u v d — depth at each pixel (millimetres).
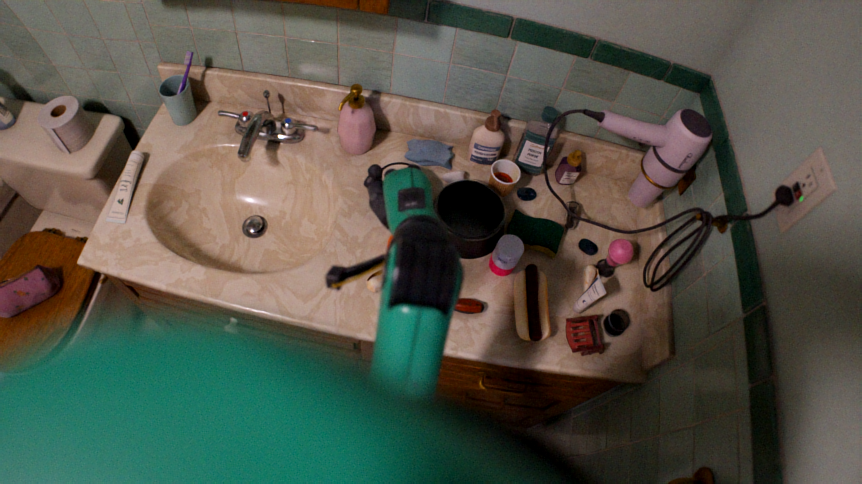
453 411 148
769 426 494
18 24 900
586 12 765
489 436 145
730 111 742
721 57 776
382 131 1075
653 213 961
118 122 1110
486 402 1197
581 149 1032
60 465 55
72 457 56
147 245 859
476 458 71
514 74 905
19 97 1131
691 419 678
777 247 574
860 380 396
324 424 66
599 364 870
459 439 73
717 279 703
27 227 1501
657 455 745
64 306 1128
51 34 914
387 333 480
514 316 897
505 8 789
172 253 860
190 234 1006
